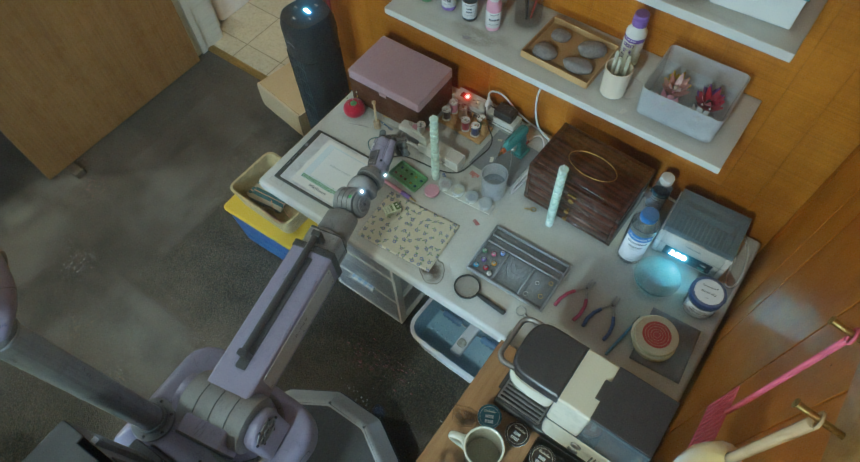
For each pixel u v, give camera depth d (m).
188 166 2.660
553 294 1.510
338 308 2.303
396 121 1.800
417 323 2.138
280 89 2.684
